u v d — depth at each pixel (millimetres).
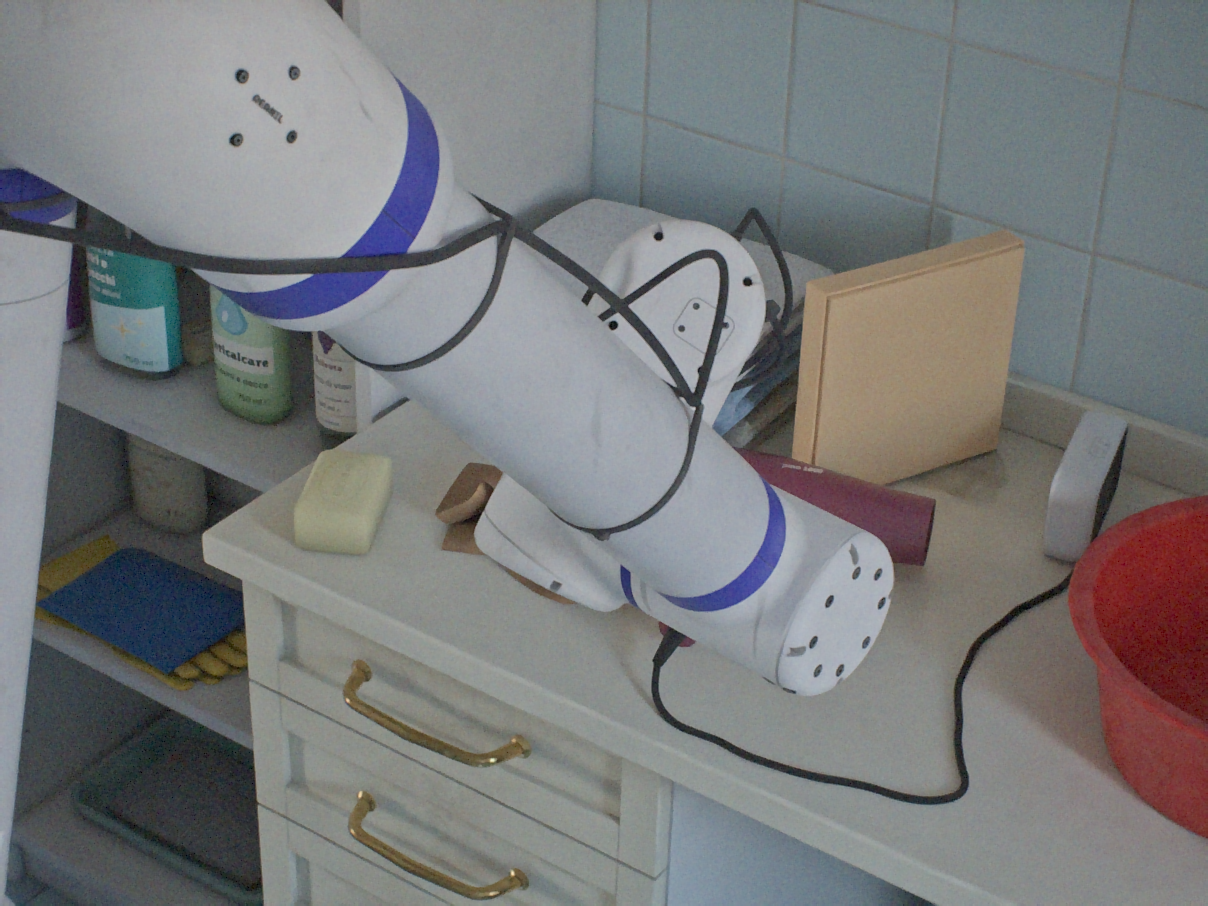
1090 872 1542
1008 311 1908
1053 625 1778
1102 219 1897
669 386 1171
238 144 824
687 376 1342
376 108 881
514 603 1783
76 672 2725
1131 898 1522
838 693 1699
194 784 2752
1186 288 1880
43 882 2757
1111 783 1621
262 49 820
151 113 809
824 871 2078
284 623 1917
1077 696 1704
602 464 1100
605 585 1353
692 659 1729
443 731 1856
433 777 1877
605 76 2135
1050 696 1703
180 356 2294
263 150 833
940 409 1922
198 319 2365
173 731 2844
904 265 1844
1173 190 1848
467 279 967
